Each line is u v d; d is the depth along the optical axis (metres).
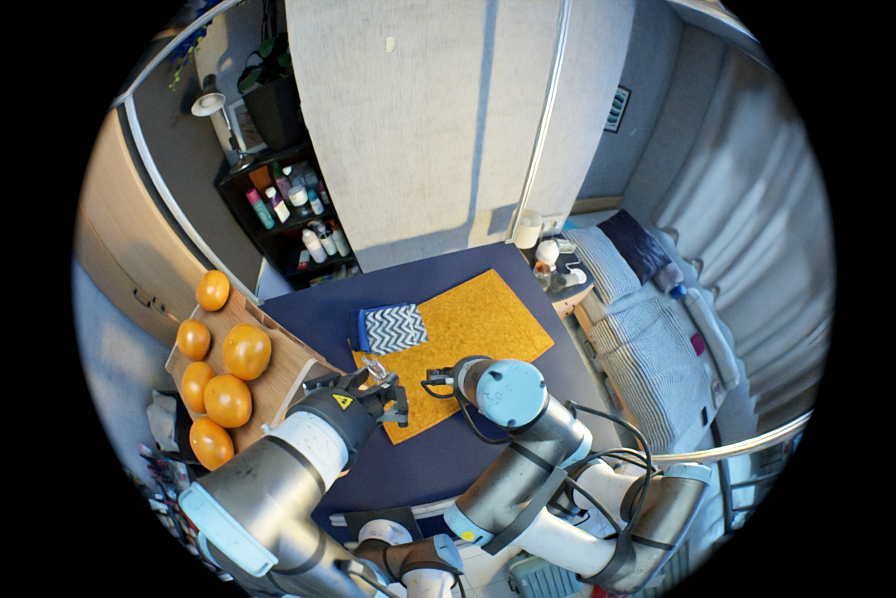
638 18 0.407
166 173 0.249
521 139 0.735
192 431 0.108
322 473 0.100
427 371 0.382
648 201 1.473
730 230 0.754
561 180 0.962
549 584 0.318
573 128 0.735
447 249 1.112
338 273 1.341
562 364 0.608
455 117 0.608
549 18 0.357
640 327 1.056
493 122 0.654
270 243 0.868
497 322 0.685
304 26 0.241
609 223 1.438
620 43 0.407
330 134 0.520
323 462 0.107
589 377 0.580
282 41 0.309
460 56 0.448
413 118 0.573
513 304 0.723
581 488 0.136
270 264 0.919
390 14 0.300
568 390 0.560
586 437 0.183
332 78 0.395
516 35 0.410
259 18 0.219
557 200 1.070
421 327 0.664
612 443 0.449
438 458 0.456
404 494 0.390
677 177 1.042
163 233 0.281
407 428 0.496
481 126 0.657
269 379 0.228
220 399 0.149
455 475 0.429
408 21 0.330
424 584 0.107
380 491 0.388
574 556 0.077
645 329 1.047
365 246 0.918
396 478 0.416
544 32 0.401
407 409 0.210
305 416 0.134
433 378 0.347
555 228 1.173
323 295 0.720
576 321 1.540
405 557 0.173
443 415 0.522
